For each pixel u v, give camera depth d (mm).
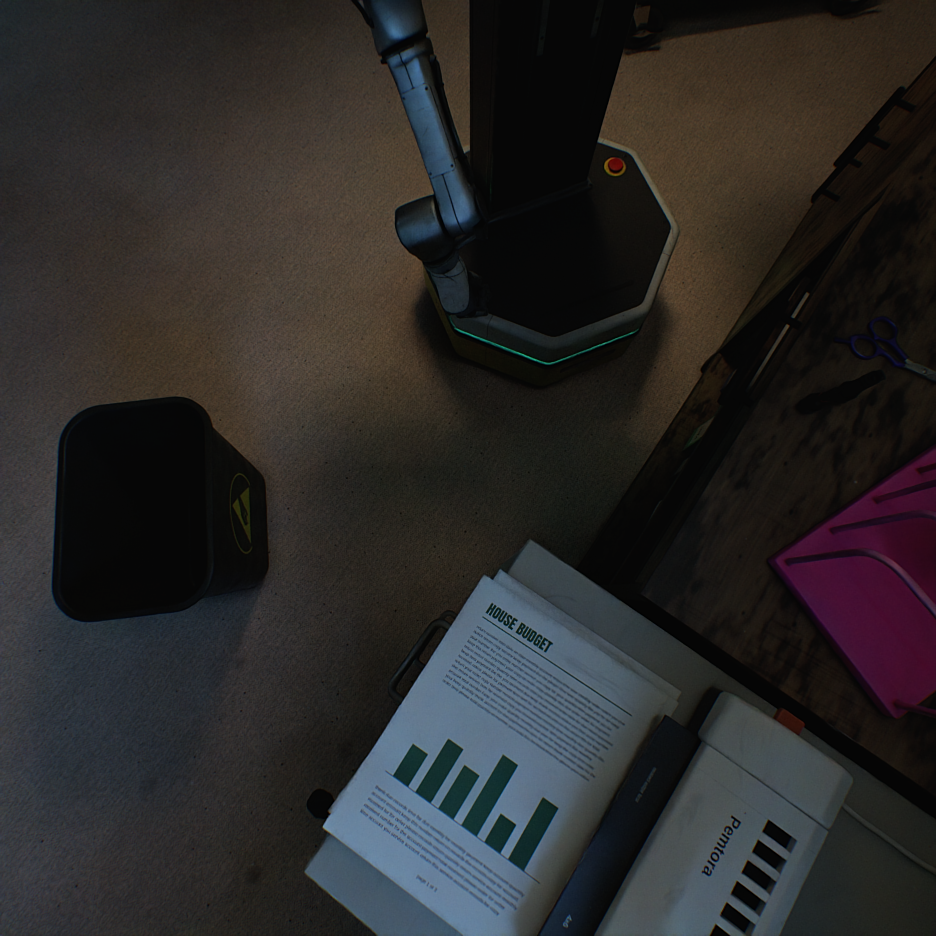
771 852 459
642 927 447
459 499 1321
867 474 576
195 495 1320
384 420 1365
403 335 1414
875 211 648
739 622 544
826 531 546
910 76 1579
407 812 520
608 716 538
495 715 539
